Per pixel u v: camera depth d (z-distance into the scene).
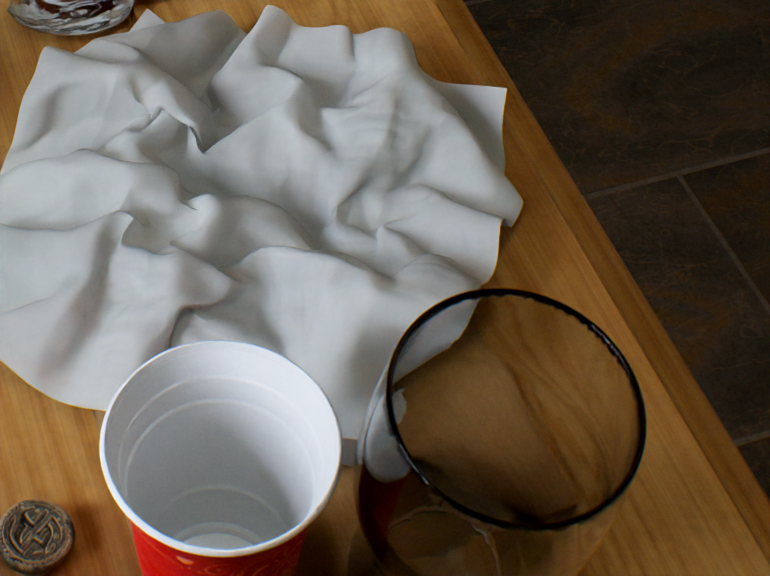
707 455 0.685
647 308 0.737
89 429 0.660
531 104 1.788
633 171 1.722
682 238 1.660
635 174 1.719
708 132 1.761
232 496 0.606
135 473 0.562
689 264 1.637
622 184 1.711
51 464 0.649
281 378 0.555
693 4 1.899
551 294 0.707
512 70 1.824
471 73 0.799
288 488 0.579
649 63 1.833
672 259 1.642
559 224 0.734
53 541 0.612
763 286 1.619
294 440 0.561
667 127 1.766
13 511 0.622
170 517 0.605
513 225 0.733
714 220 1.677
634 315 0.734
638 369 0.681
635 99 1.794
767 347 1.569
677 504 0.637
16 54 0.807
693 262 1.639
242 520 0.614
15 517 0.619
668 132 1.761
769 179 1.715
